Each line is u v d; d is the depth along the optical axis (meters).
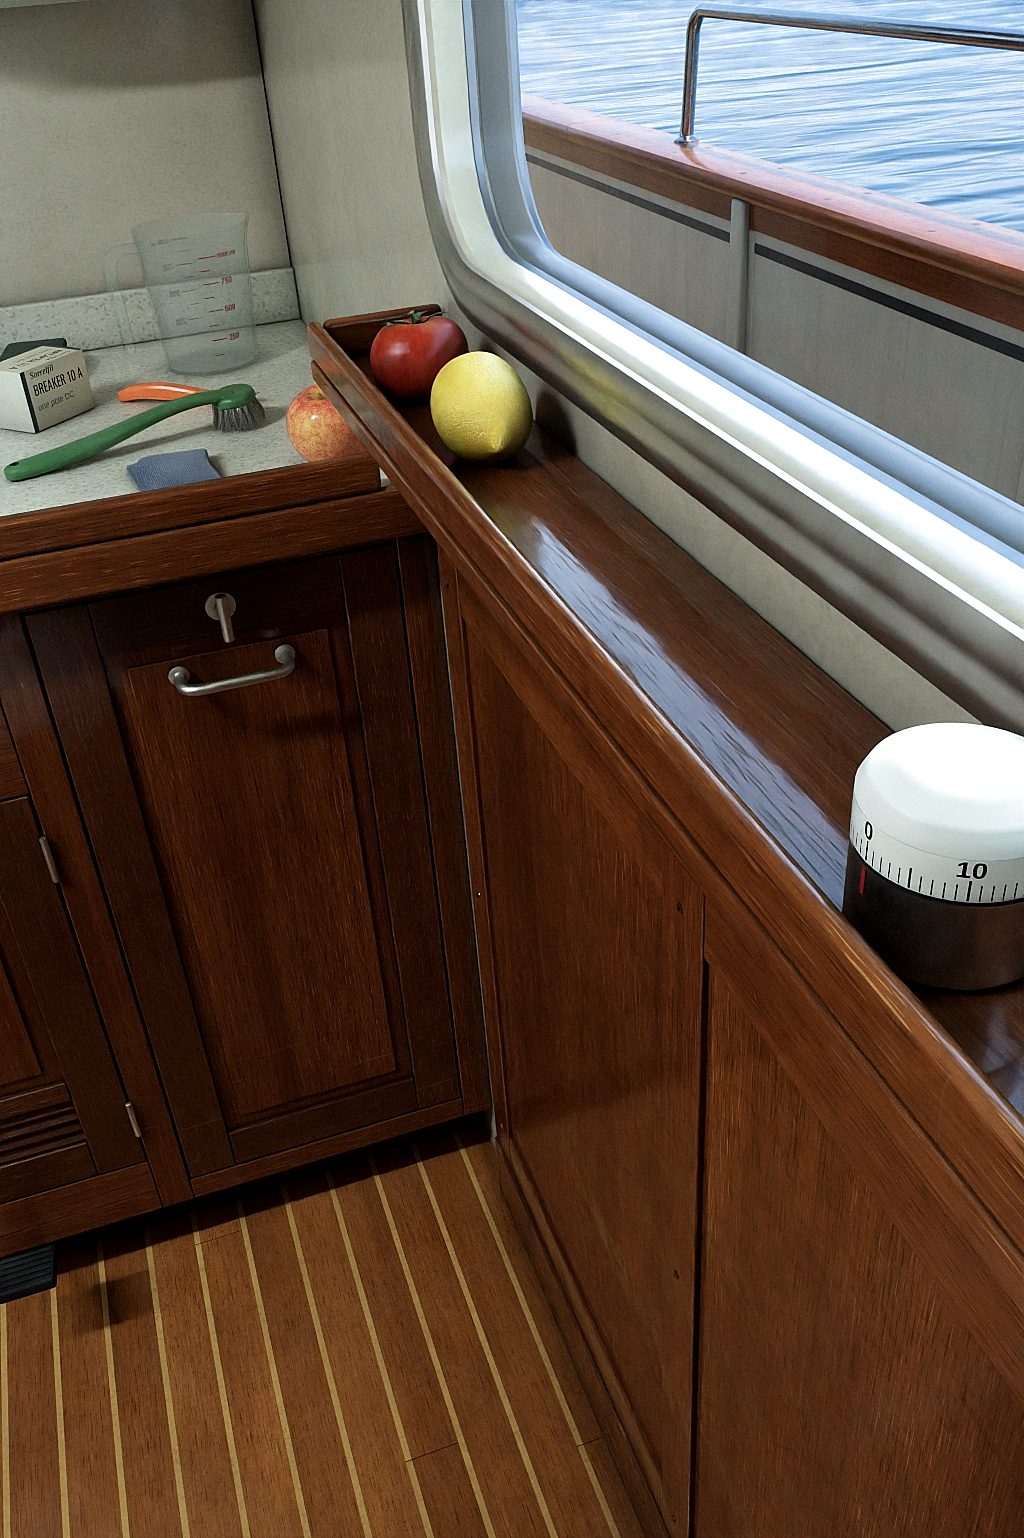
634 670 0.556
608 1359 1.249
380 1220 1.578
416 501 0.740
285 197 1.516
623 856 0.854
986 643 0.429
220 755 1.233
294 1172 1.630
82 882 1.251
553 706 0.913
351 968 1.418
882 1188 0.590
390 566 1.188
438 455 0.789
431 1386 1.397
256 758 1.247
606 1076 1.025
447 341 0.850
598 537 0.674
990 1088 0.319
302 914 1.359
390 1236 1.558
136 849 1.251
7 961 1.275
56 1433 1.379
